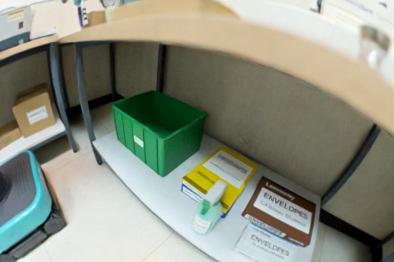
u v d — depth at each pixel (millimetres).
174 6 146
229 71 775
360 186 492
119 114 687
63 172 764
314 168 664
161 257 531
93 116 1338
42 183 465
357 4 116
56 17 696
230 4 228
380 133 371
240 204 605
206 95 923
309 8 402
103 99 1521
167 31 138
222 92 851
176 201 585
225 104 870
